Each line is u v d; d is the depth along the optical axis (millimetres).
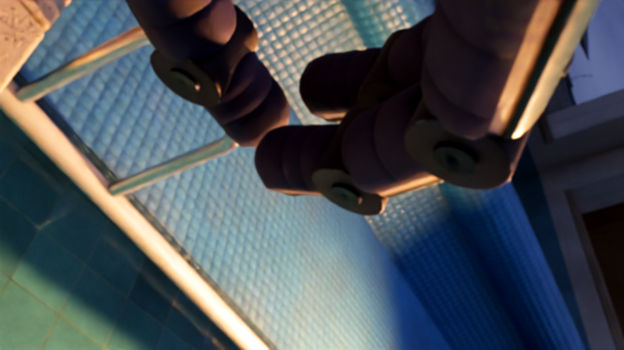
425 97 62
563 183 3545
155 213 880
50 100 765
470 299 1943
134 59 955
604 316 2890
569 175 3564
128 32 660
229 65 94
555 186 3559
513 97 55
